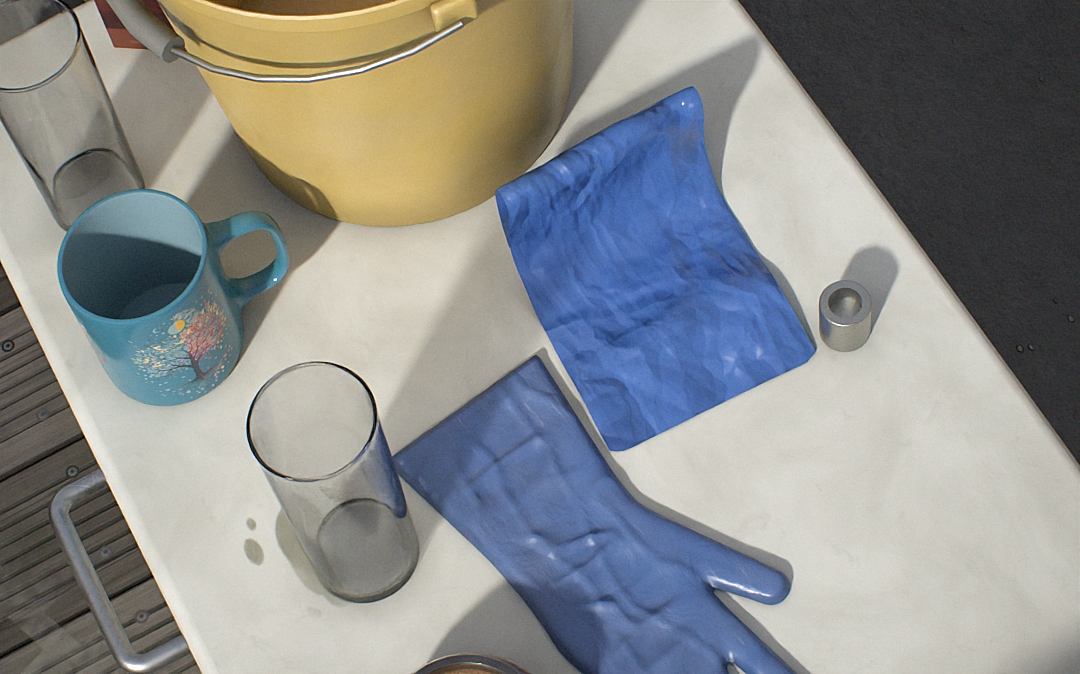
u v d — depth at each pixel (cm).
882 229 138.4
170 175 145.7
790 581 128.6
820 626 127.1
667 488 132.0
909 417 132.5
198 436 136.8
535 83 135.3
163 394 136.3
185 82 149.0
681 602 127.8
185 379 135.4
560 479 132.0
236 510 134.3
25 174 147.0
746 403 134.0
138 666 131.3
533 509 131.5
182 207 132.7
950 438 131.6
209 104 148.0
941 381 133.3
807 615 127.5
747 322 135.6
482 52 127.2
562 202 136.2
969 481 130.2
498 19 125.6
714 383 134.5
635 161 137.2
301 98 127.7
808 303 136.6
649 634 127.3
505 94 132.9
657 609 127.9
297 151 134.6
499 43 127.8
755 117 143.1
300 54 122.9
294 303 140.4
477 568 131.0
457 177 137.7
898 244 137.8
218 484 135.2
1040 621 125.8
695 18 147.0
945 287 136.3
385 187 137.0
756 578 128.0
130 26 125.8
